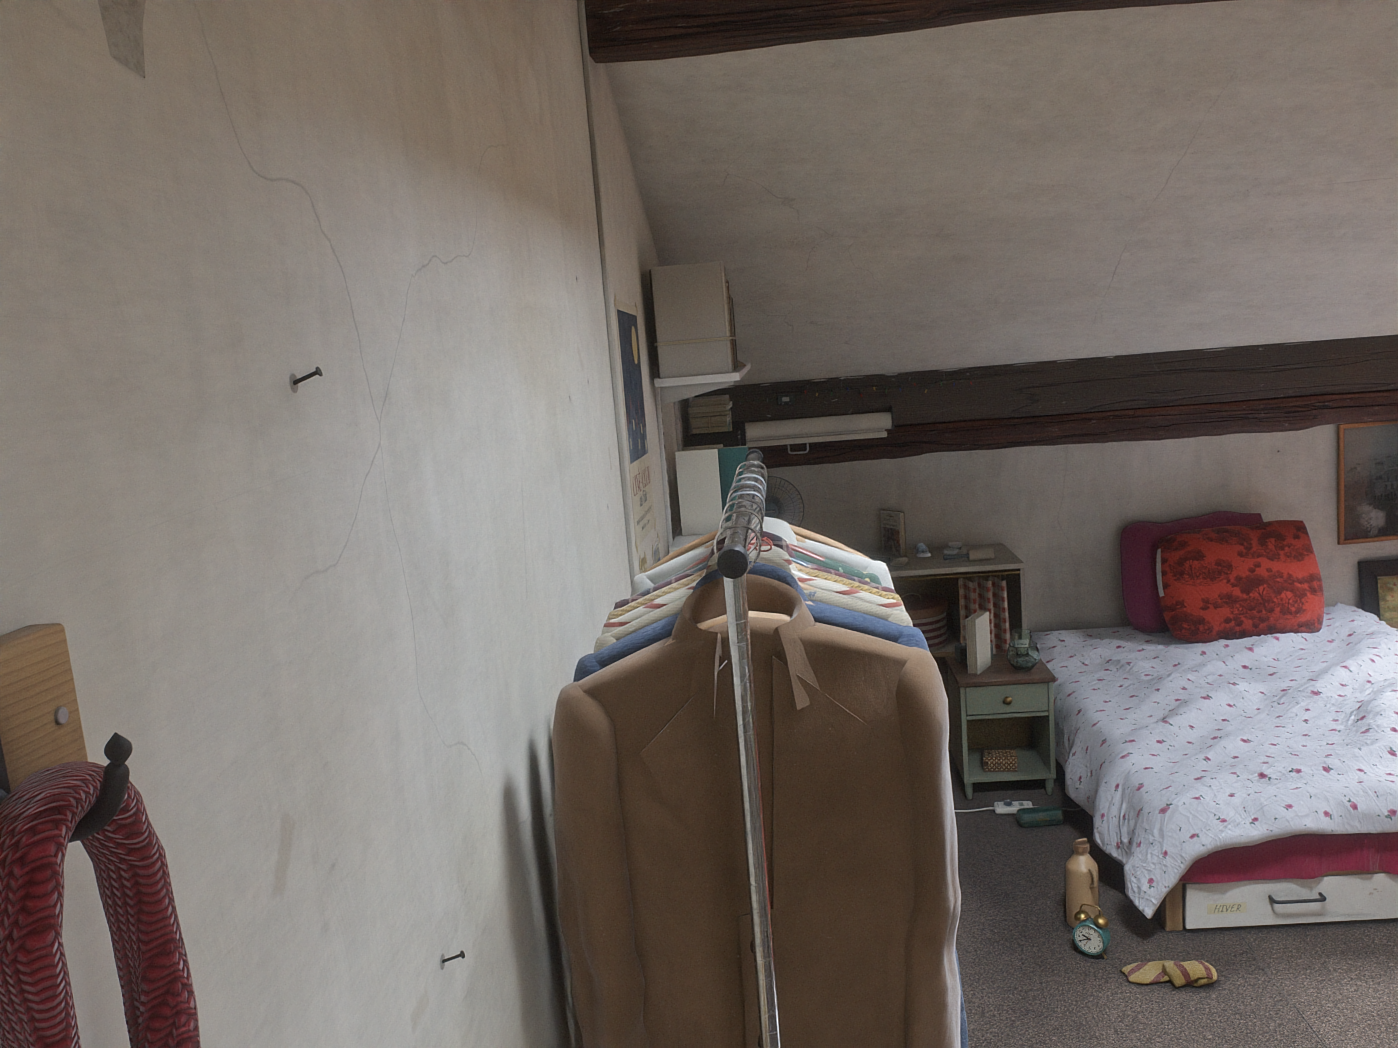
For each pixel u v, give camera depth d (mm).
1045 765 4316
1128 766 3483
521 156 1538
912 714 1230
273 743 705
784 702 1215
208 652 635
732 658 1134
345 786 810
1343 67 2530
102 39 568
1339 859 3142
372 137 958
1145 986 2993
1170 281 3528
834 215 3073
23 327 495
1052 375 4104
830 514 5051
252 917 661
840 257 3299
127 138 586
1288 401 4052
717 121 2646
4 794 427
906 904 1274
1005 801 4144
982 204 3048
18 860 393
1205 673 4205
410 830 935
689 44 2197
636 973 1262
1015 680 4167
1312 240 3305
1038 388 4115
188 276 640
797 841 1236
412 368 1023
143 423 585
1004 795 4288
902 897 1271
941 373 4135
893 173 2887
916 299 3581
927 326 3776
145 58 608
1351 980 2927
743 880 1237
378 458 923
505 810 1230
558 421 1668
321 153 845
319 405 812
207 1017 604
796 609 1239
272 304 746
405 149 1044
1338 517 4868
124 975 467
